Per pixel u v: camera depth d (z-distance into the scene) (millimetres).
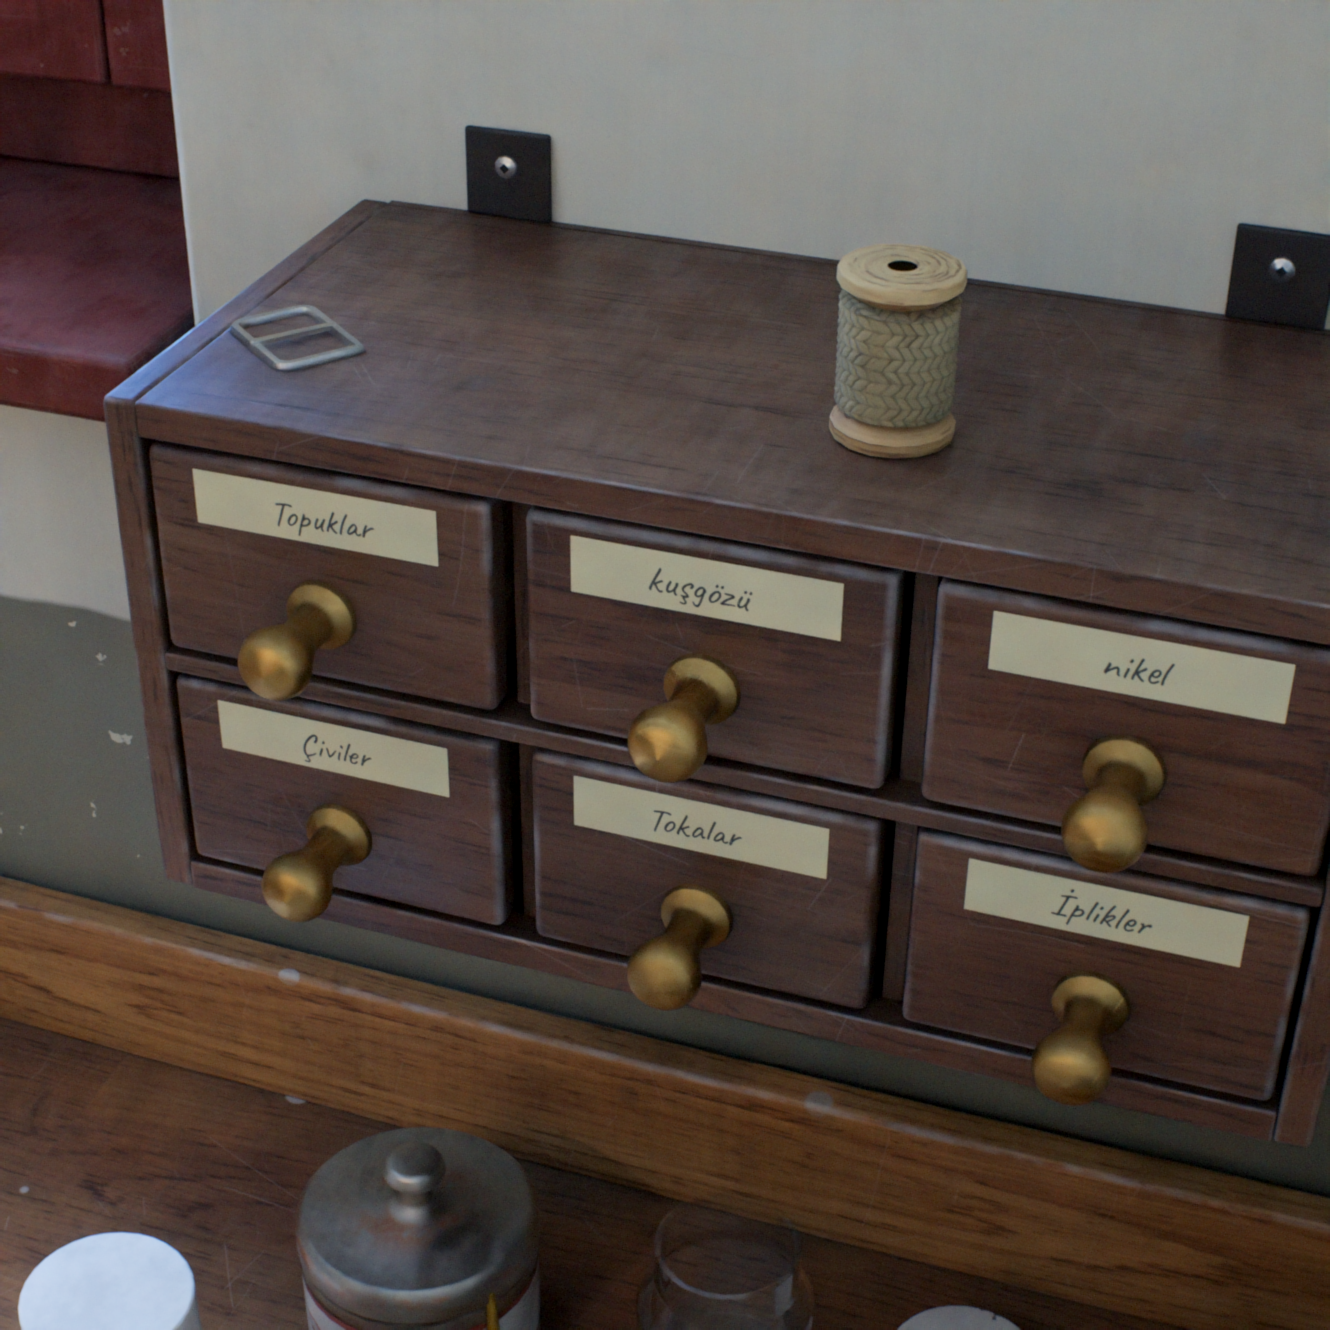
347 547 637
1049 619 572
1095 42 666
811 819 629
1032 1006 635
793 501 588
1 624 942
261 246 804
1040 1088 604
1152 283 697
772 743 621
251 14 759
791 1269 897
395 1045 940
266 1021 960
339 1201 838
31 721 964
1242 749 571
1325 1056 609
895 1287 889
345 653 657
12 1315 874
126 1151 952
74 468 886
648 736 590
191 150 794
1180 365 661
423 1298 801
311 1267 816
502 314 691
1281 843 581
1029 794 600
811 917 646
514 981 941
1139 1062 631
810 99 706
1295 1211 826
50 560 914
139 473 651
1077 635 571
